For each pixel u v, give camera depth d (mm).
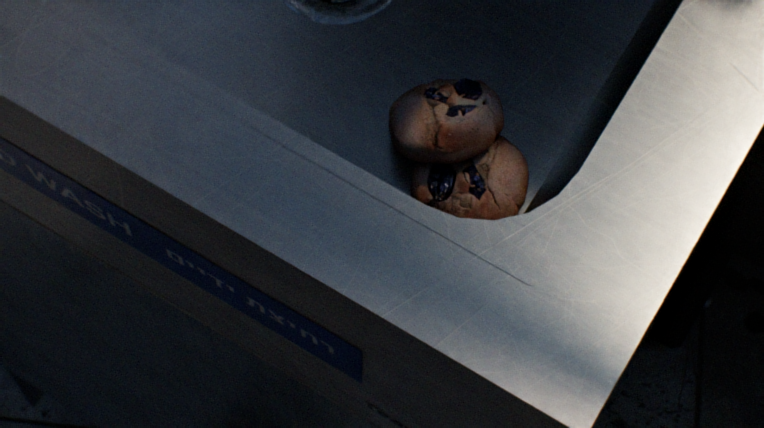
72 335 1051
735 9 688
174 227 692
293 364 781
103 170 678
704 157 662
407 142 762
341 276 640
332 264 641
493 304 636
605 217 651
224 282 721
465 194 766
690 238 648
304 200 652
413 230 647
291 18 821
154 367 986
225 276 711
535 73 812
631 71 809
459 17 823
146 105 667
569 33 821
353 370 725
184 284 767
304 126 798
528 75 811
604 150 662
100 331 985
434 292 638
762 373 1542
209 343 845
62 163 705
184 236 695
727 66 678
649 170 659
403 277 640
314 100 804
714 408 1528
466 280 640
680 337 1478
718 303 1568
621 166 660
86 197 730
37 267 927
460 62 813
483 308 635
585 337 632
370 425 798
